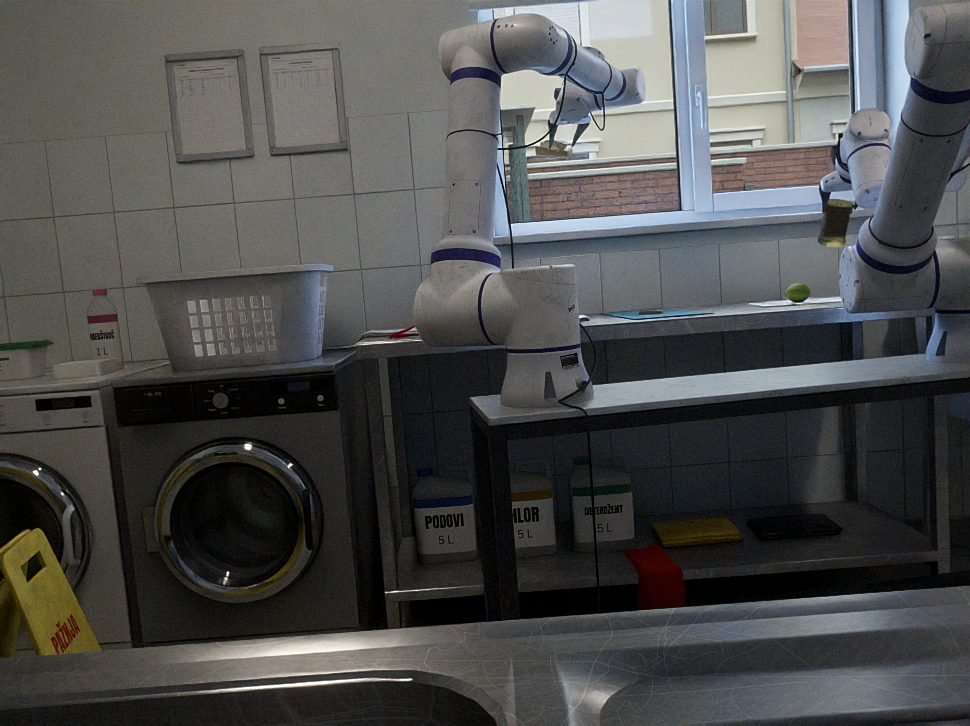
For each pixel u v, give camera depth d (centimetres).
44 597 161.0
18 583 153.3
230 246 278.6
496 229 296.2
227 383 222.6
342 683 31.5
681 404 166.9
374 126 274.9
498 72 190.0
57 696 31.7
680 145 293.7
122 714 31.5
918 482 287.9
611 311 281.4
